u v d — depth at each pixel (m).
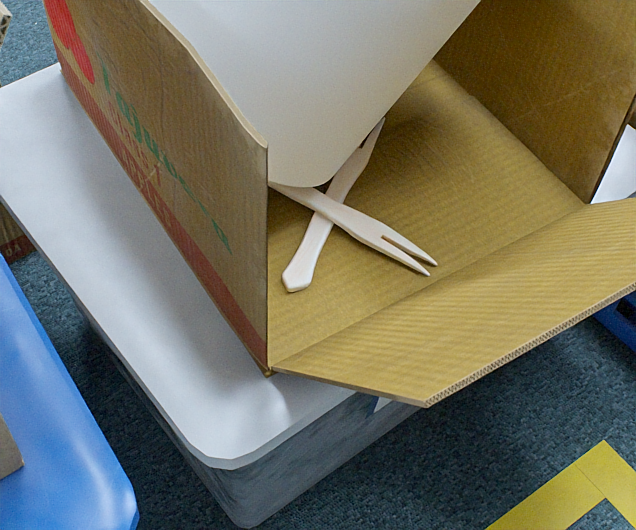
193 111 0.522
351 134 0.644
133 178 0.726
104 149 0.757
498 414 0.965
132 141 0.669
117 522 0.569
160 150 0.608
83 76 0.723
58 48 0.763
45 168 0.747
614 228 0.603
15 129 0.772
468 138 0.768
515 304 0.521
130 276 0.686
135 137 0.655
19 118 0.779
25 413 0.616
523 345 0.444
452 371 0.449
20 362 0.634
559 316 0.464
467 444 0.944
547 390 0.984
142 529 0.879
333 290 0.671
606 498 0.914
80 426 0.607
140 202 0.725
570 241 0.619
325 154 0.644
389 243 0.686
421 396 0.431
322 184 0.732
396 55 0.598
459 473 0.924
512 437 0.950
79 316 1.021
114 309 0.663
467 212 0.719
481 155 0.756
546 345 1.018
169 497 0.899
